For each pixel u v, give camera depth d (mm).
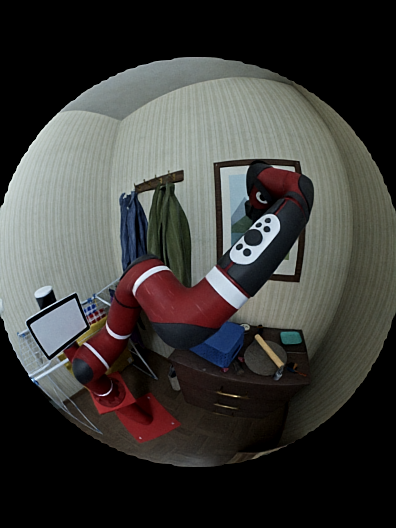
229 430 453
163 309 228
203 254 788
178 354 583
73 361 247
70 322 306
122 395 386
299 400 425
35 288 456
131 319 353
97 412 412
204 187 686
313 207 477
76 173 647
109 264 1121
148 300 241
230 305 208
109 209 1049
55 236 616
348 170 270
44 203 465
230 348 487
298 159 434
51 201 520
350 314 349
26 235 365
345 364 220
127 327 361
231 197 633
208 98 467
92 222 911
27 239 379
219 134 556
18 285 296
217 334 577
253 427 429
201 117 549
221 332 589
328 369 345
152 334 1234
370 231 226
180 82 386
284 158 467
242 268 202
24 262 365
